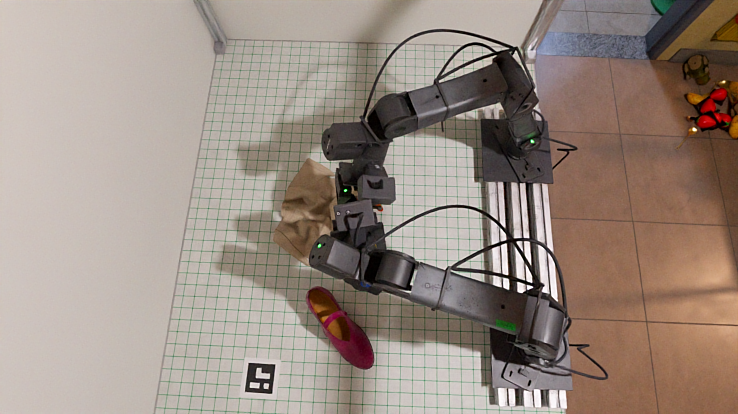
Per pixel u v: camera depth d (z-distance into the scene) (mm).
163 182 1045
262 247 1153
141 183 947
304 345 1076
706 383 1758
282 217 1170
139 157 935
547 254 1102
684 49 2140
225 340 1080
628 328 1828
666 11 2110
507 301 636
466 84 762
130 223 909
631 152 2078
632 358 1791
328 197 1175
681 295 1868
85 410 780
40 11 645
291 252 1133
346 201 951
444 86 764
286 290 1118
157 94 1000
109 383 852
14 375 620
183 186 1154
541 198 1154
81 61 740
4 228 597
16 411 625
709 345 1803
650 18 2321
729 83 2167
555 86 2193
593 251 1931
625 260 1917
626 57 2244
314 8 1218
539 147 1095
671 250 1929
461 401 1033
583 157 2072
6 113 593
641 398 1743
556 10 1147
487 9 1195
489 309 637
